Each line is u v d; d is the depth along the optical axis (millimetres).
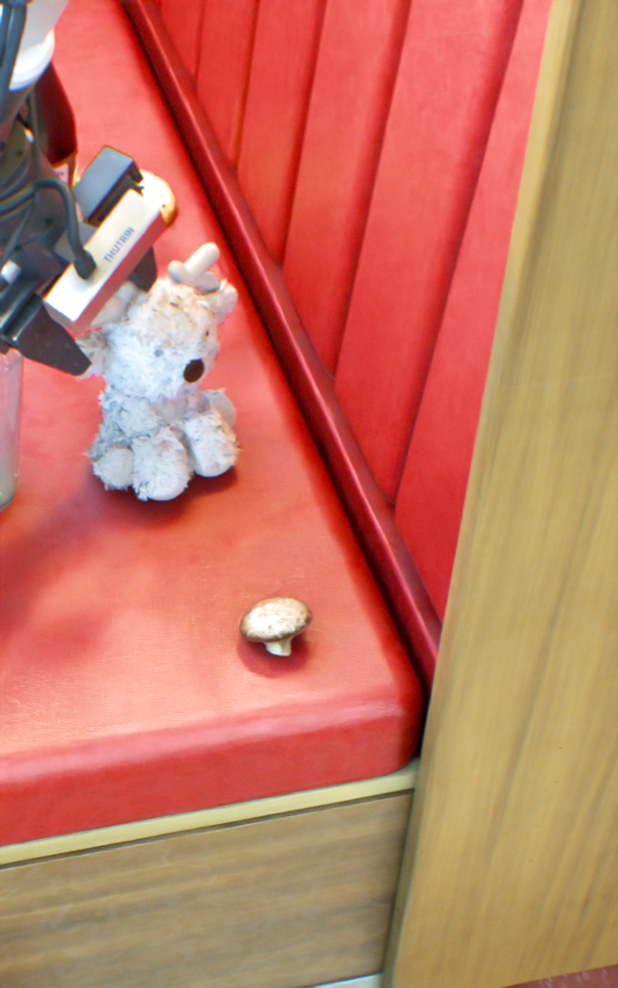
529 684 1097
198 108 1595
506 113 946
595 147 792
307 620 1139
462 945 1338
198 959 1314
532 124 797
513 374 889
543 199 808
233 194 1502
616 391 915
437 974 1365
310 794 1184
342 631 1172
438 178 1048
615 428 936
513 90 935
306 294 1319
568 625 1059
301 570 1211
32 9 848
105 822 1158
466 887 1272
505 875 1271
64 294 1039
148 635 1172
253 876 1242
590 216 822
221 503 1258
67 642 1169
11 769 1107
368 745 1155
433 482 1111
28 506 1258
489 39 960
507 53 958
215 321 1232
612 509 986
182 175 1544
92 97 1629
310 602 1191
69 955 1269
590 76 762
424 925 1301
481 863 1251
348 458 1273
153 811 1159
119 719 1123
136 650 1163
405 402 1151
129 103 1621
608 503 982
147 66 1683
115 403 1239
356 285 1209
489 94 977
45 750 1111
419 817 1197
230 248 1520
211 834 1190
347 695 1138
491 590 1018
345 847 1239
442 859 1235
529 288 848
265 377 1354
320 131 1246
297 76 1283
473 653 1060
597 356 892
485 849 1237
